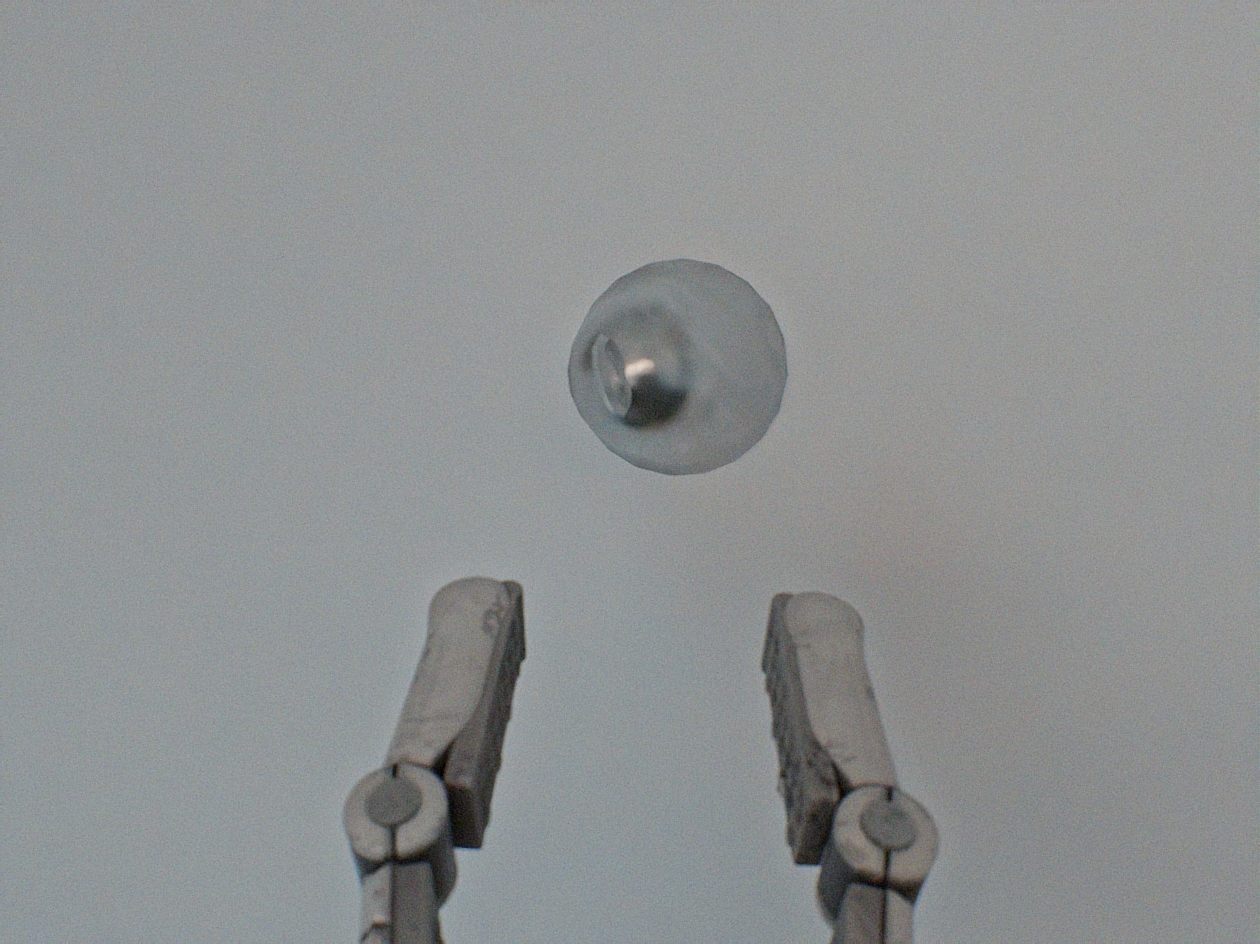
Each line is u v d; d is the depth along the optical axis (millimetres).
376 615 264
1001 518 215
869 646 228
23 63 270
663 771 247
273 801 283
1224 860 212
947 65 205
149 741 293
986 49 202
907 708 227
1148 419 204
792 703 119
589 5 224
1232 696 207
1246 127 191
